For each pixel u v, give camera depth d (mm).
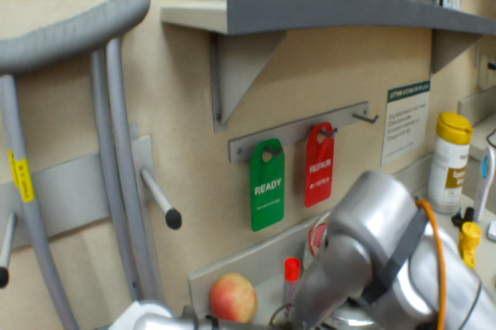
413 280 175
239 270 590
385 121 721
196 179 511
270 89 535
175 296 553
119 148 359
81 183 407
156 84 436
